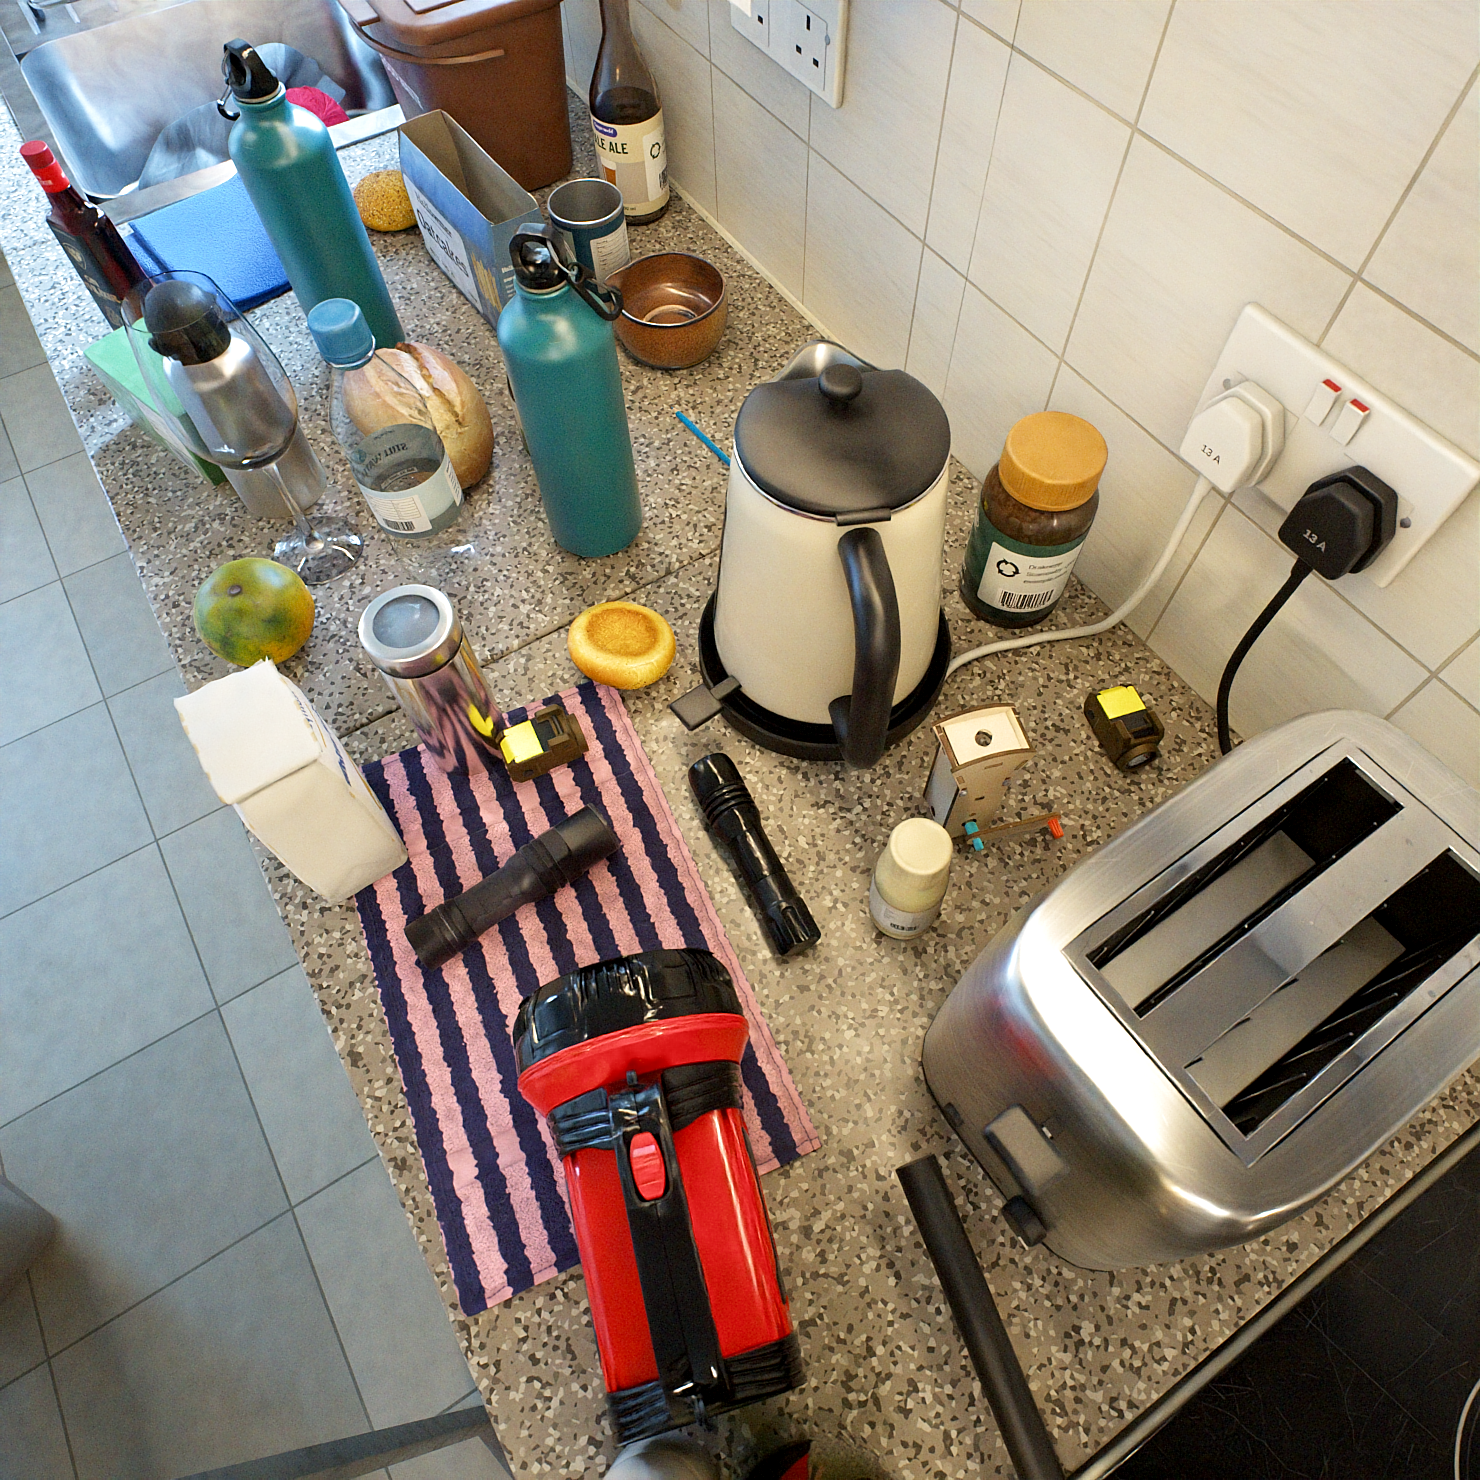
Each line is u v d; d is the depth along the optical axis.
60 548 1.964
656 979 0.485
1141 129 0.525
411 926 0.594
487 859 0.646
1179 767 0.676
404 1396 1.259
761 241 0.921
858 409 0.535
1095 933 0.423
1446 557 0.494
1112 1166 0.396
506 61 0.893
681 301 0.898
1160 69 0.500
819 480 0.513
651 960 0.492
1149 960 0.489
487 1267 0.530
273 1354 1.284
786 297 0.922
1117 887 0.434
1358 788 0.467
